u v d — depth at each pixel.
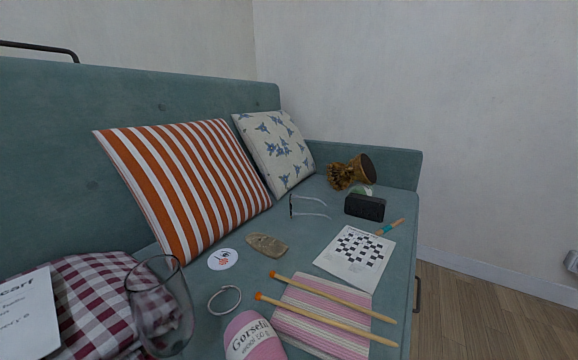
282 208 0.785
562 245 0.805
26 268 0.440
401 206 0.789
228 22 1.078
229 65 1.129
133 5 0.739
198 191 0.543
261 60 1.270
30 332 0.265
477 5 0.737
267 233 0.639
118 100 0.543
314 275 0.482
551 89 0.705
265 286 0.456
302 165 0.964
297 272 0.460
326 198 0.860
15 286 0.334
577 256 0.766
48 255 0.465
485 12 0.732
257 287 0.454
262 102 1.020
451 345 0.720
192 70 0.960
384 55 0.928
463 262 0.998
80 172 0.495
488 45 0.752
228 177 0.626
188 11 0.901
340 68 1.042
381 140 1.041
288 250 0.564
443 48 0.818
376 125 1.033
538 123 0.744
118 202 0.565
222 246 0.585
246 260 0.532
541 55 0.695
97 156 0.518
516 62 0.728
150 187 0.488
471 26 0.760
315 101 1.164
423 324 0.789
